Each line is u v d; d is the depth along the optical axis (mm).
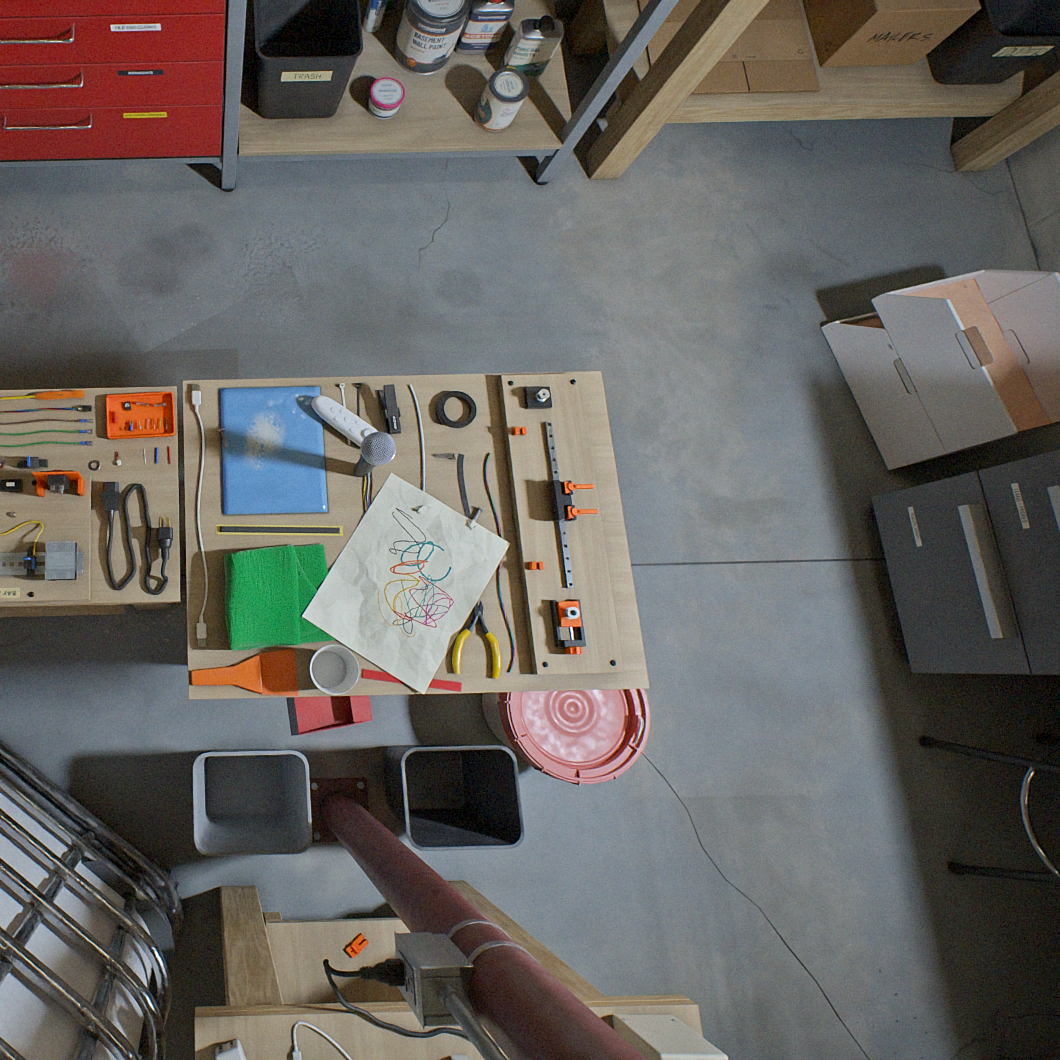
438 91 2276
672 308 2317
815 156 2436
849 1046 1866
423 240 2371
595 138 2453
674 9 2293
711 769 2014
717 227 2379
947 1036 1871
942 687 2060
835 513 2170
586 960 1911
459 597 1245
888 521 2058
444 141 2236
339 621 1233
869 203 2397
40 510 1269
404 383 1332
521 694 1827
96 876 1651
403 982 929
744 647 2086
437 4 2121
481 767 1893
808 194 2405
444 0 2124
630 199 2402
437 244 2368
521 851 1969
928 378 2024
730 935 1923
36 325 2308
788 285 2333
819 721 2041
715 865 1960
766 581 2127
